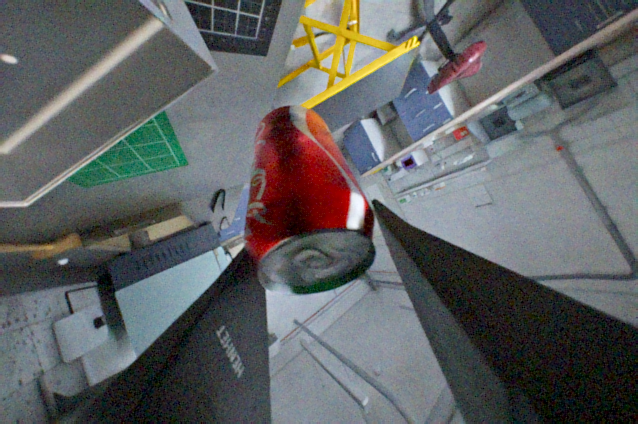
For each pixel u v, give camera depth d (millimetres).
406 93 2239
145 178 432
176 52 184
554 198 2004
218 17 205
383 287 4638
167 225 724
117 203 481
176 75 185
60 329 655
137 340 853
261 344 82
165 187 512
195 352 56
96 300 916
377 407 2166
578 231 1946
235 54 254
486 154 2324
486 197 2454
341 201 73
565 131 1810
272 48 269
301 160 85
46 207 377
